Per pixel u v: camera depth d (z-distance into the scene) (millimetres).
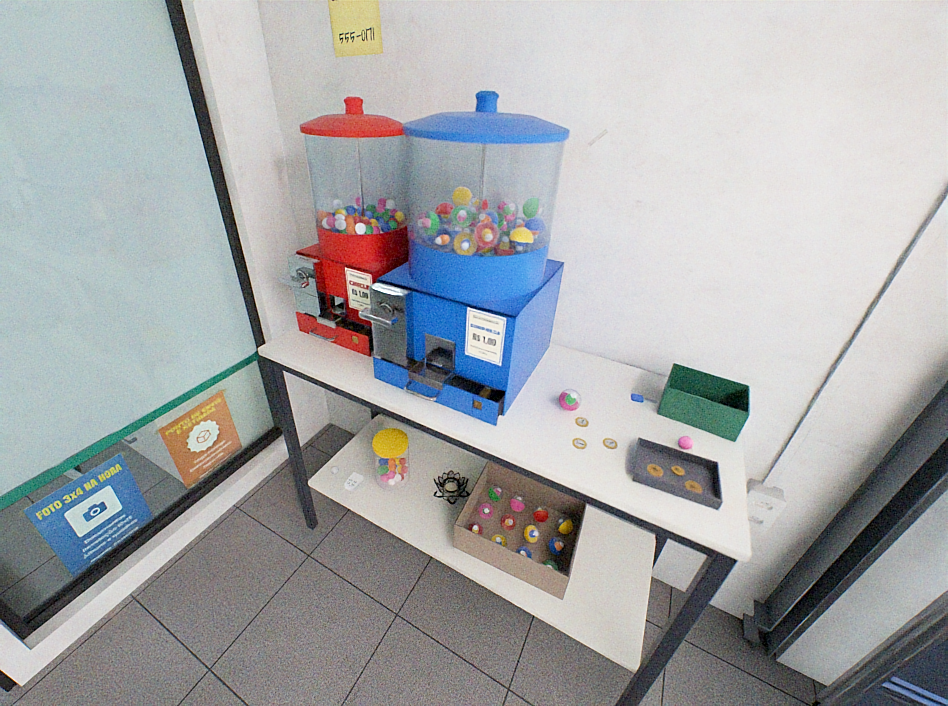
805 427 858
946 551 778
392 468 1269
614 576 1055
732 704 1013
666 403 818
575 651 1099
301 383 1586
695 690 1035
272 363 1018
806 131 667
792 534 988
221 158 1118
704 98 711
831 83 630
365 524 1398
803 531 971
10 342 867
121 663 1051
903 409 770
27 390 913
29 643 1015
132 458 1611
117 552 1185
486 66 857
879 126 626
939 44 565
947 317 684
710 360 901
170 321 1148
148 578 1229
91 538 1121
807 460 895
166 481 1524
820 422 849
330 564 1279
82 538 1101
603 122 800
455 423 801
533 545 1116
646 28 707
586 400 870
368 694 1011
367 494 1245
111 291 1003
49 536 1030
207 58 987
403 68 945
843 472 870
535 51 802
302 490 1267
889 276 696
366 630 1128
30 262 860
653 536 1153
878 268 699
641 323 939
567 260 958
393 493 1250
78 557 1105
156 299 1100
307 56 1053
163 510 1309
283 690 1013
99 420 1058
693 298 862
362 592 1212
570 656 1089
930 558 797
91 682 1016
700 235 805
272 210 1261
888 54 591
